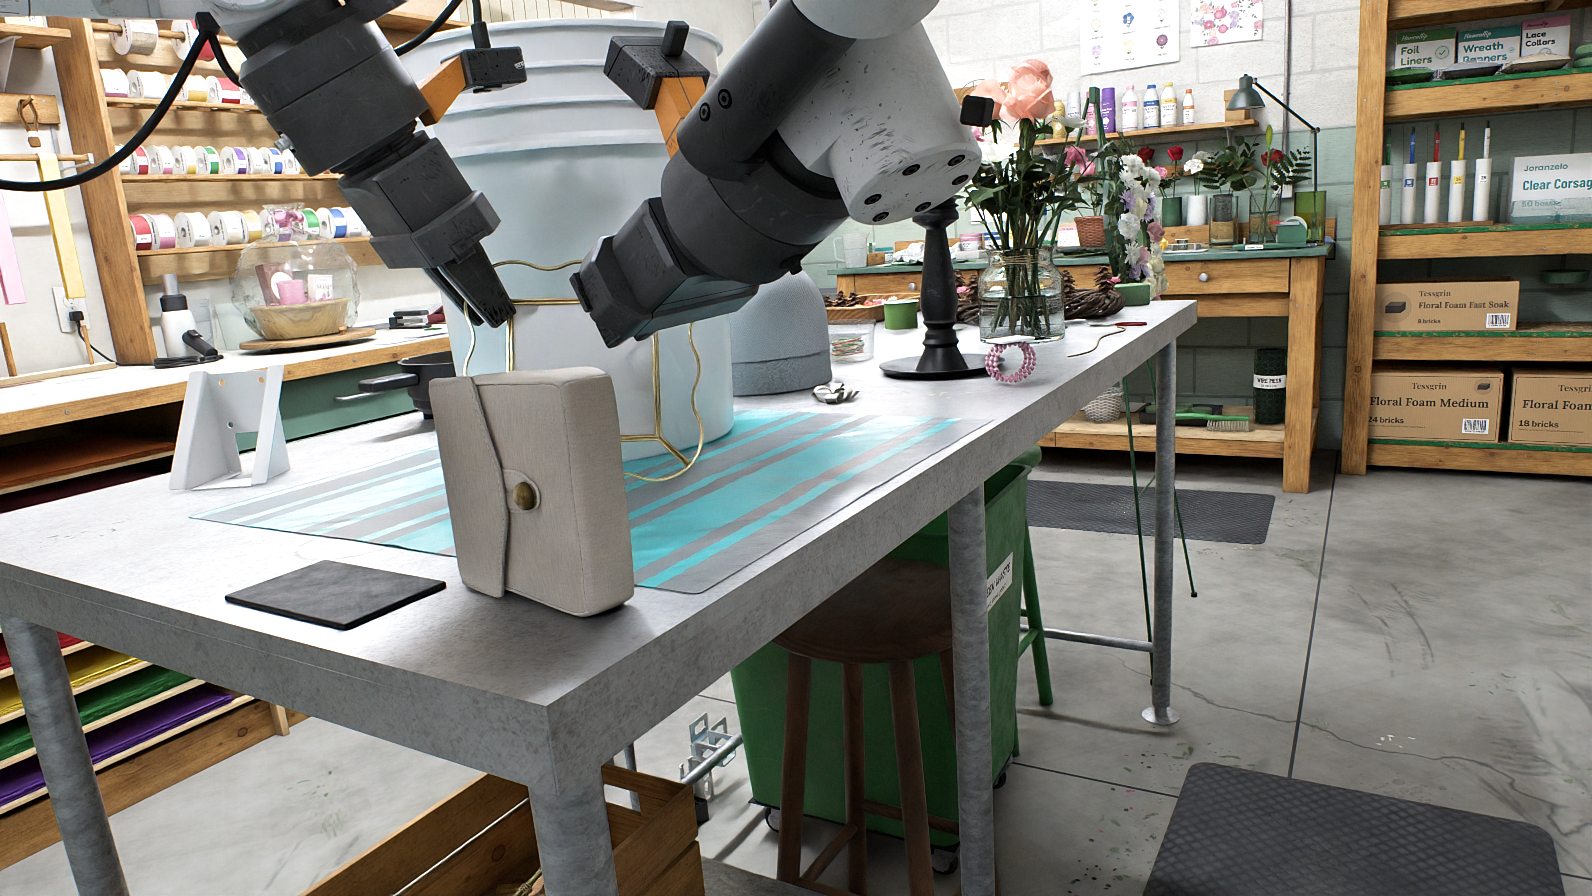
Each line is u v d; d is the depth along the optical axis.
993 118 1.447
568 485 0.493
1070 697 2.230
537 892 1.265
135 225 2.423
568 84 0.775
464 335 0.862
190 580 0.627
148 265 2.587
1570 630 2.347
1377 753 1.905
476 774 2.082
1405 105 3.458
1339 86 3.846
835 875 1.675
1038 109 1.360
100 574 0.653
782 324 1.168
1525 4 3.425
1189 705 2.152
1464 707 2.043
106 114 2.322
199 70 2.670
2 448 2.257
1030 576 2.119
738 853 1.755
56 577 0.655
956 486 0.833
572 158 0.790
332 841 1.869
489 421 0.526
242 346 2.495
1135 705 2.171
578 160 0.791
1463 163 3.490
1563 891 1.478
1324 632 2.454
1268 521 3.317
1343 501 3.477
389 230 0.626
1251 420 3.957
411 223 0.599
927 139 0.408
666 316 0.560
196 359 2.373
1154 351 1.569
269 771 2.146
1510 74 3.280
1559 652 2.243
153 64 2.563
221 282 2.777
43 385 2.164
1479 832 1.627
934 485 0.790
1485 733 1.939
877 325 1.872
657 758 2.099
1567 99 3.218
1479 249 3.447
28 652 0.820
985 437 0.890
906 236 4.923
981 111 0.404
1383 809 1.714
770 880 1.277
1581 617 2.411
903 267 4.162
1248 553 3.042
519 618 0.524
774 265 0.512
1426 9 3.358
